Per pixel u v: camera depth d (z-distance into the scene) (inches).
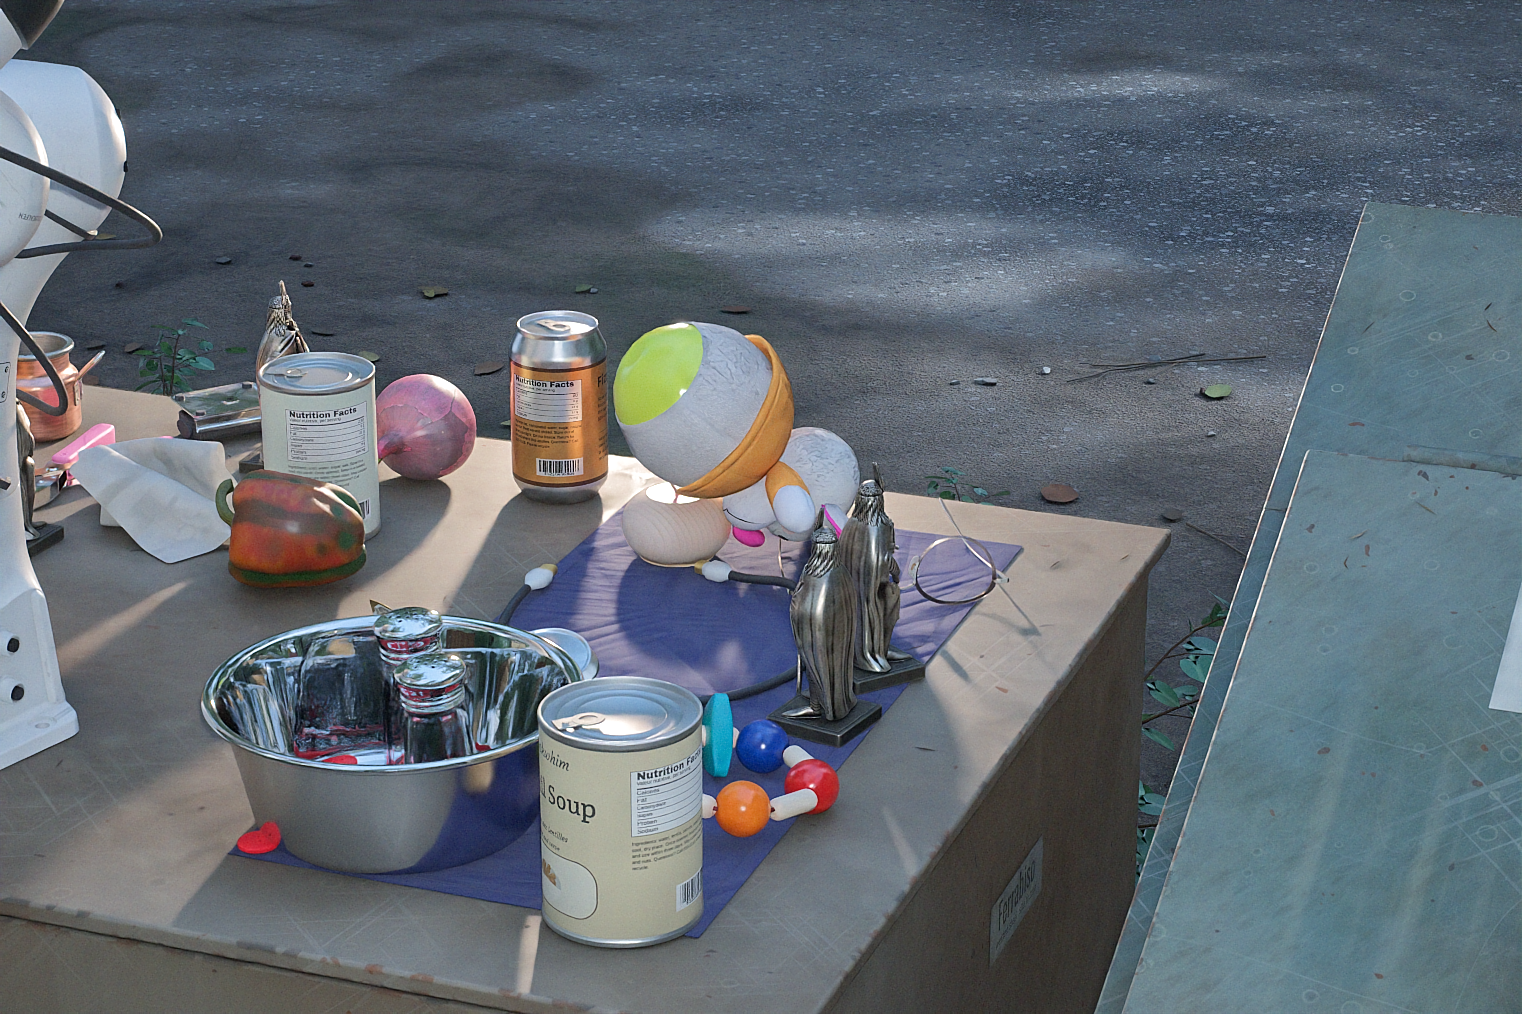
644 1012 71.17
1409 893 72.95
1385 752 75.73
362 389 93.15
